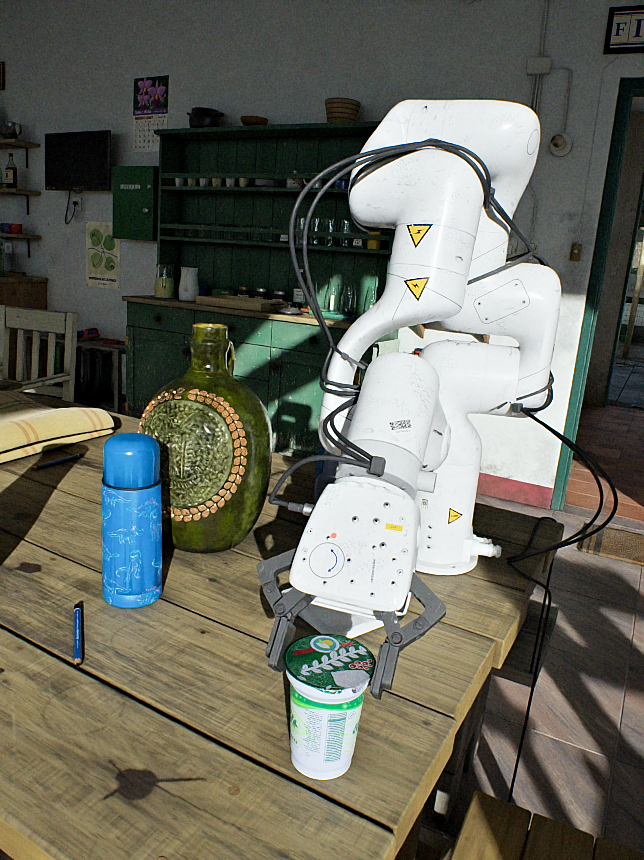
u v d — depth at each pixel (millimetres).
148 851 438
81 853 431
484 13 3050
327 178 3395
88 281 4650
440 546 887
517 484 3425
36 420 1247
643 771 1576
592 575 2645
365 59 3374
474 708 1412
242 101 3773
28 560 831
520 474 3407
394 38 3280
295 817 477
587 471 4093
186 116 3981
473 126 687
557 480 3331
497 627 762
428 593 527
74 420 1315
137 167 4053
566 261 3098
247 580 829
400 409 581
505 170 710
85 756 518
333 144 3540
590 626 2249
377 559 529
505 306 786
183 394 836
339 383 662
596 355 6200
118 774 503
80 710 570
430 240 633
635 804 1470
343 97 3474
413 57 3254
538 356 798
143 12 3988
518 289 779
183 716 575
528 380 810
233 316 3524
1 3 4567
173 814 470
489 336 3334
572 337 3152
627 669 2009
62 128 4499
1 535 895
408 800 500
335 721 496
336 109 3296
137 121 4168
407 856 1027
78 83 4352
